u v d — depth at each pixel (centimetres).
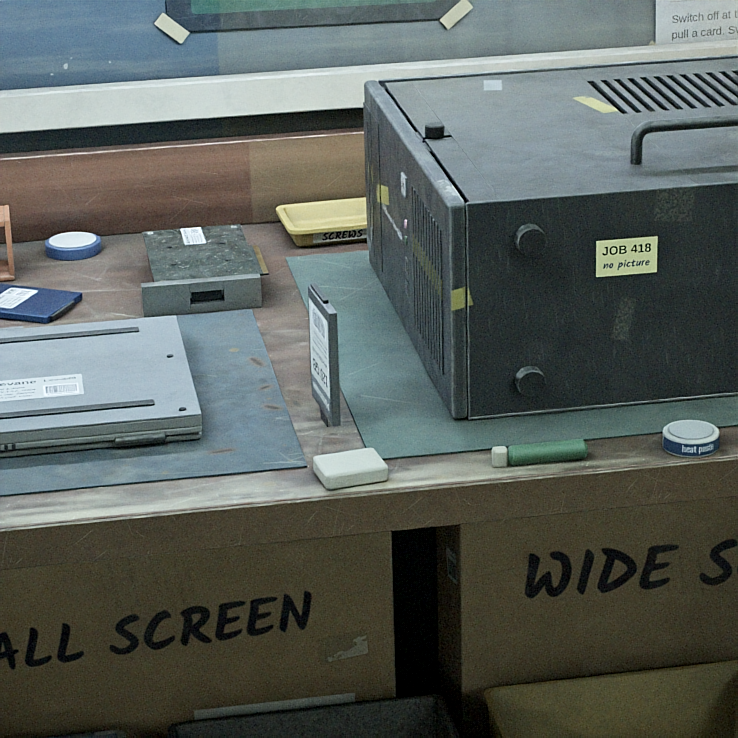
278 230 226.0
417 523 168.1
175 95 221.7
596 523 227.8
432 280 180.2
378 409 181.1
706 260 176.4
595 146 185.7
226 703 228.3
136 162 223.6
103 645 223.4
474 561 227.0
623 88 203.1
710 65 210.0
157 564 221.1
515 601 229.6
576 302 175.9
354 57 225.8
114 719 226.8
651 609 232.8
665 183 175.4
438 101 200.6
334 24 224.2
